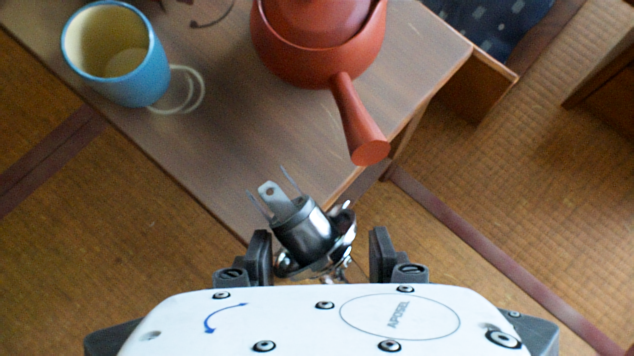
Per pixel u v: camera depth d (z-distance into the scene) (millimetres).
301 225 225
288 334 133
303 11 424
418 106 499
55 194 947
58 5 517
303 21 423
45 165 957
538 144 967
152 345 135
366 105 496
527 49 994
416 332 134
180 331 140
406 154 963
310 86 457
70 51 435
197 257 922
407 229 933
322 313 144
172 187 950
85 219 938
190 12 516
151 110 495
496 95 625
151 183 952
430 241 928
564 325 900
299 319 141
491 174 955
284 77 457
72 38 439
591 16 1023
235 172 482
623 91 854
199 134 490
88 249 926
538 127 975
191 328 141
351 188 796
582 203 943
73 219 938
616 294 910
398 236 930
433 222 936
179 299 163
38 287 913
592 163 959
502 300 906
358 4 429
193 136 489
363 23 432
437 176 954
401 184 950
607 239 930
